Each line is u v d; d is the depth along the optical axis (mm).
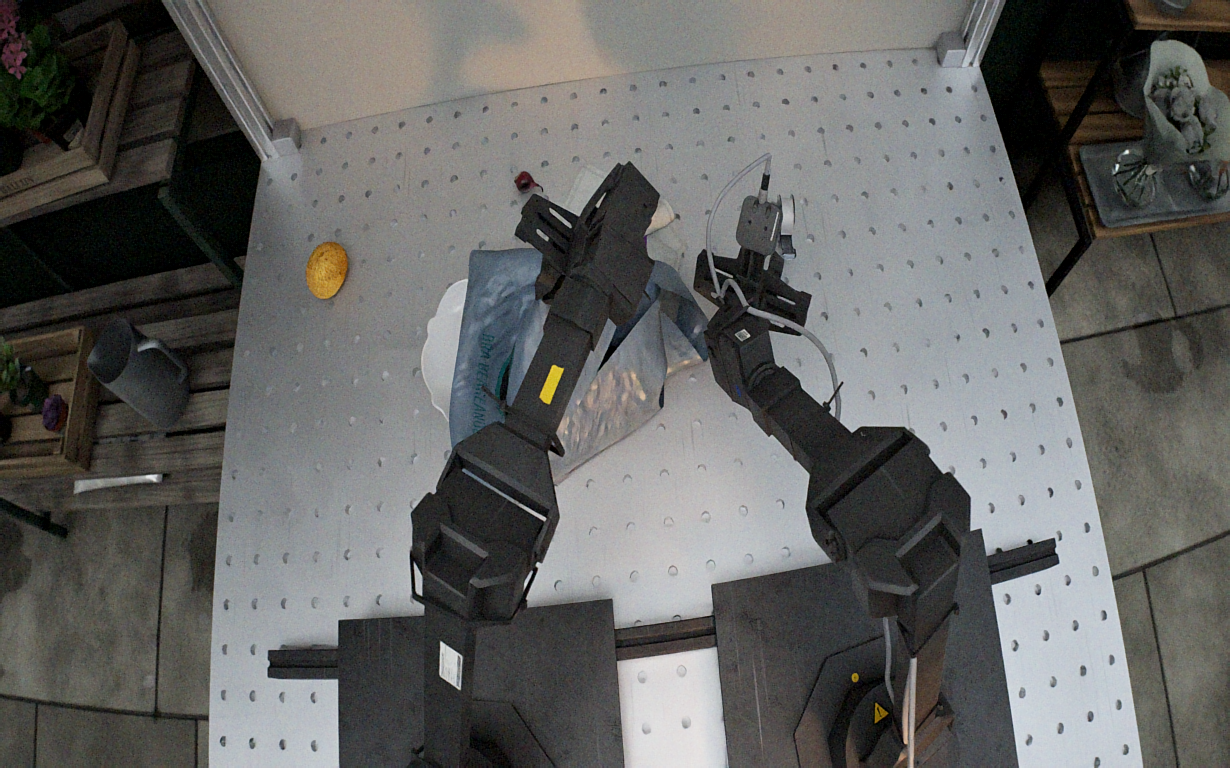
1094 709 815
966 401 972
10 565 1539
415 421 966
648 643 838
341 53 1032
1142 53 1501
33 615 1495
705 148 1120
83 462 1234
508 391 884
